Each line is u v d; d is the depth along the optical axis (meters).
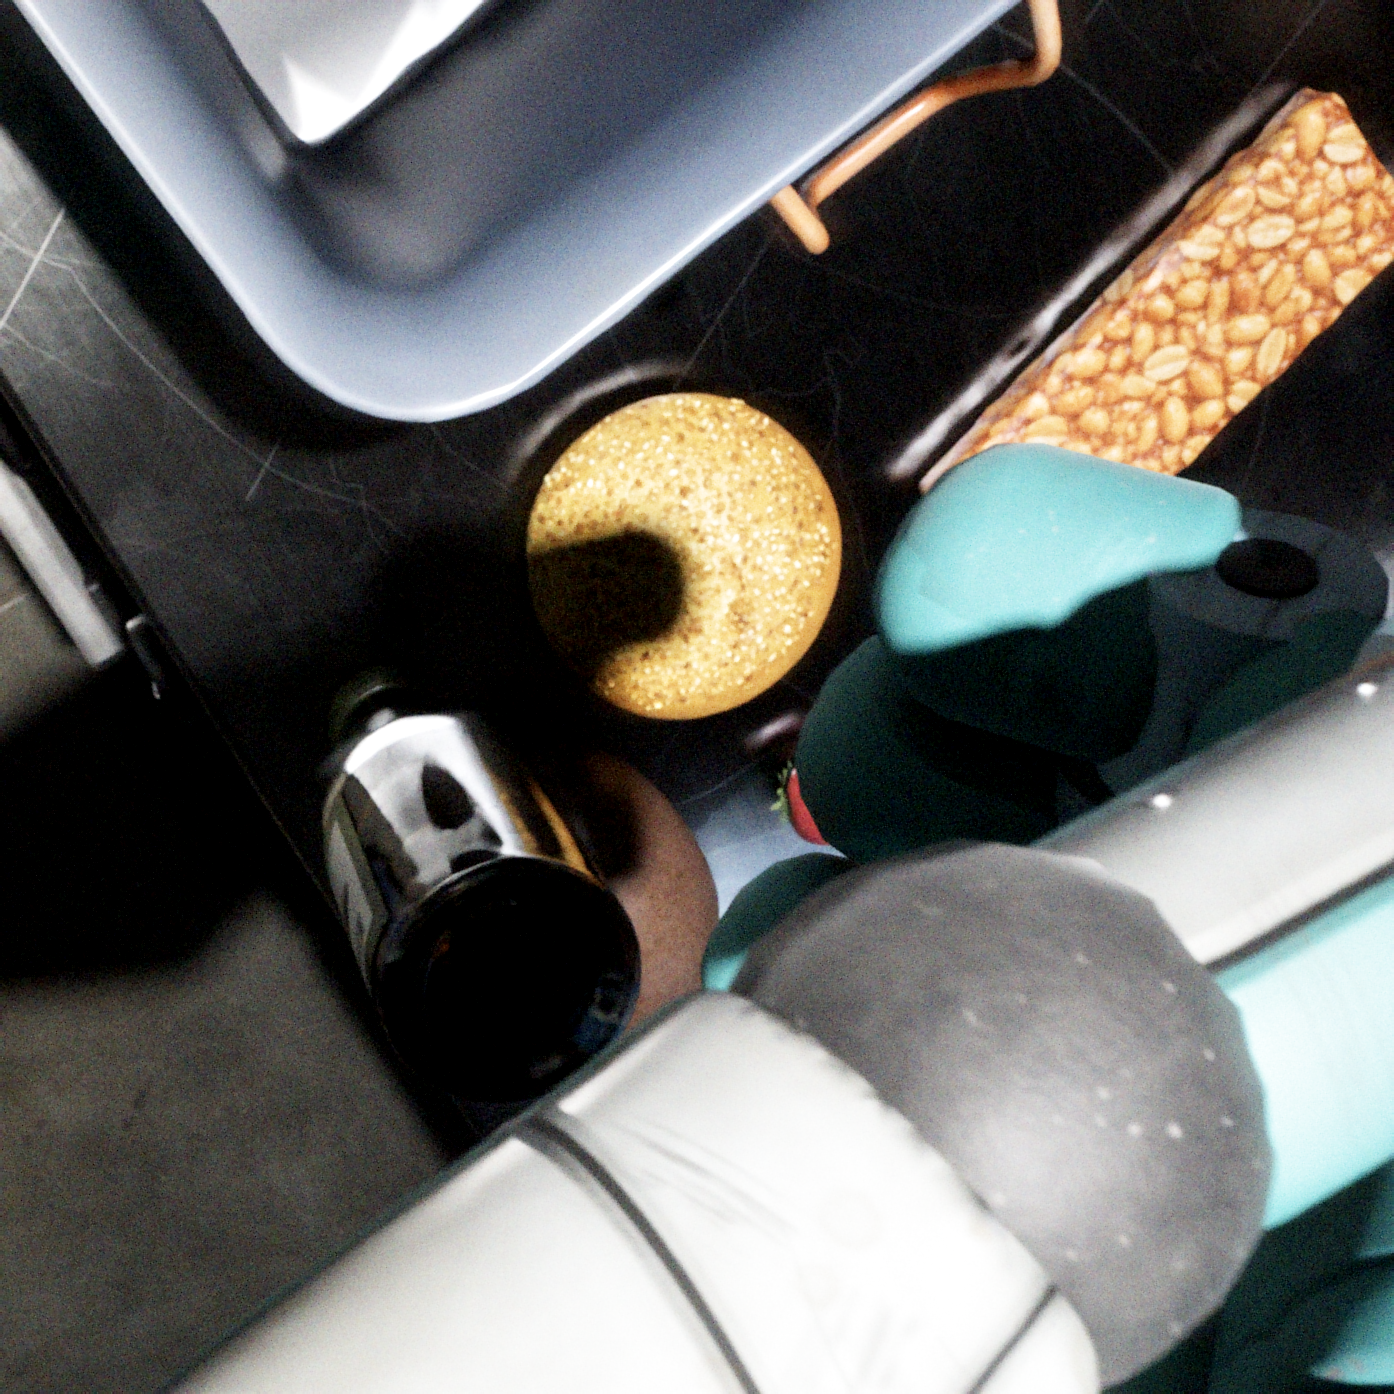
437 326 0.331
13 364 0.443
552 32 0.375
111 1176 1.568
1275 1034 0.089
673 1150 0.085
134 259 0.437
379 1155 1.602
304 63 0.419
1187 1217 0.088
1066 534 0.149
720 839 0.535
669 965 0.485
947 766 0.170
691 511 0.452
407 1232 0.088
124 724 1.384
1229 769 0.096
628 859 0.476
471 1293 0.083
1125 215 0.470
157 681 0.619
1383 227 0.468
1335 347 0.496
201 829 1.433
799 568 0.465
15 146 0.422
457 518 0.478
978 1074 0.085
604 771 0.480
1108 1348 0.089
